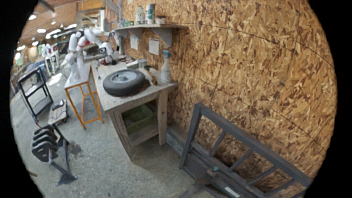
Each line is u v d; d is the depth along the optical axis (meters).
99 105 1.791
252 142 0.403
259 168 0.609
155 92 0.889
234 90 0.663
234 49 0.570
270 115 0.502
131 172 1.061
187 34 0.790
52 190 0.443
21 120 0.943
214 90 0.788
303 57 0.262
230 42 0.571
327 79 0.155
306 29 0.188
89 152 1.146
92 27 3.772
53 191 0.443
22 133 0.739
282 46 0.343
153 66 1.320
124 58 1.578
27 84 2.459
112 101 0.744
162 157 1.280
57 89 2.316
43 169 0.590
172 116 1.361
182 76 1.000
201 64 0.800
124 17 1.561
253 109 0.589
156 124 1.308
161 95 0.994
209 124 0.932
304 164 0.278
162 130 1.276
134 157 1.166
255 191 0.414
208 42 0.687
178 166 1.188
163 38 0.875
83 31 0.905
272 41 0.378
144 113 1.435
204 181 0.777
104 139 1.378
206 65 0.769
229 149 0.827
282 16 0.270
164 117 1.180
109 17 2.329
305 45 0.230
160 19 0.773
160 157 1.277
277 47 0.368
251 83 0.557
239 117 0.686
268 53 0.421
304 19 0.171
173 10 0.788
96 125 1.561
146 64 1.304
